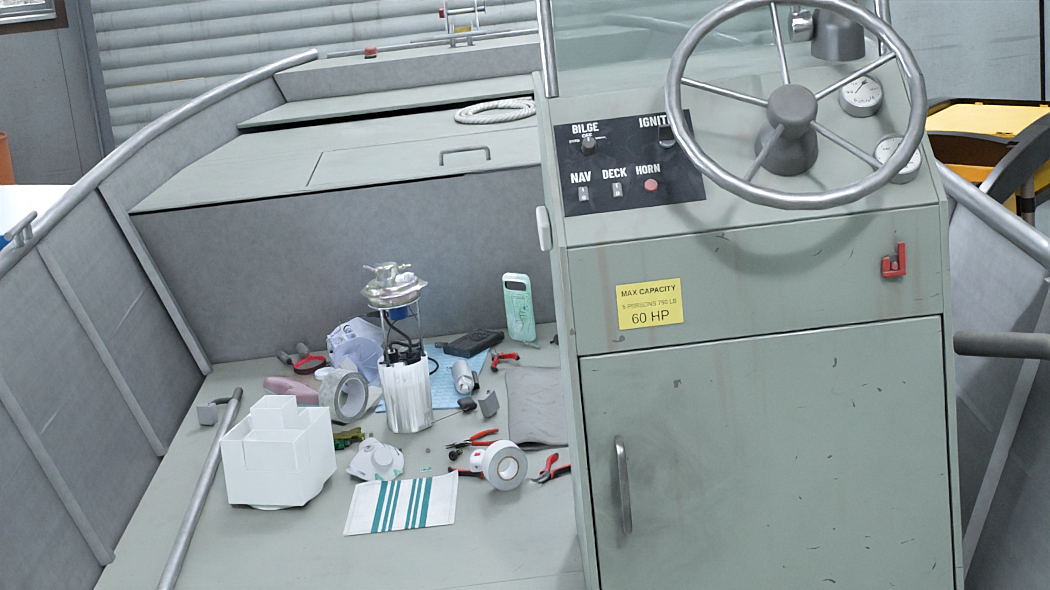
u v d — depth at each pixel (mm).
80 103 7271
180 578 2572
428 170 3613
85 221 3320
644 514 2083
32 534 2474
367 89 4650
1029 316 2193
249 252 3578
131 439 3023
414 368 3037
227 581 2540
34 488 2551
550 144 2089
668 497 2079
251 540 2679
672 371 2038
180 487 2944
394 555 2556
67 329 2970
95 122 7096
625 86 2166
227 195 3601
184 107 4123
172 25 7115
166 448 3131
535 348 3477
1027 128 3902
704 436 2061
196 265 3581
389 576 2486
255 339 3627
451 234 3585
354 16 7122
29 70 7228
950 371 2051
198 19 7108
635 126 2095
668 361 2035
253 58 7151
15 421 2591
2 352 2667
